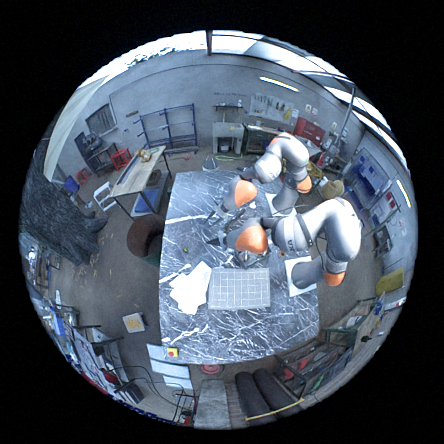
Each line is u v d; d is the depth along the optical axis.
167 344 0.584
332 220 0.277
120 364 0.602
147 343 1.100
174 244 0.953
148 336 1.166
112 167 3.144
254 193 0.643
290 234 0.371
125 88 0.903
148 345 1.058
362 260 1.656
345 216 0.235
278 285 0.813
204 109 2.220
